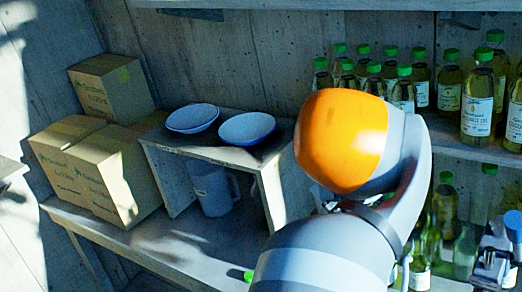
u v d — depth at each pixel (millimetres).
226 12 1456
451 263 1227
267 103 1570
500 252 848
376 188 529
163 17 1642
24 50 1701
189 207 1645
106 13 1824
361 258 421
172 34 1662
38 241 1883
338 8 914
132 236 1561
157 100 1944
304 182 1371
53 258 1954
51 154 1656
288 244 433
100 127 1716
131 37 1814
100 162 1448
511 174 1188
